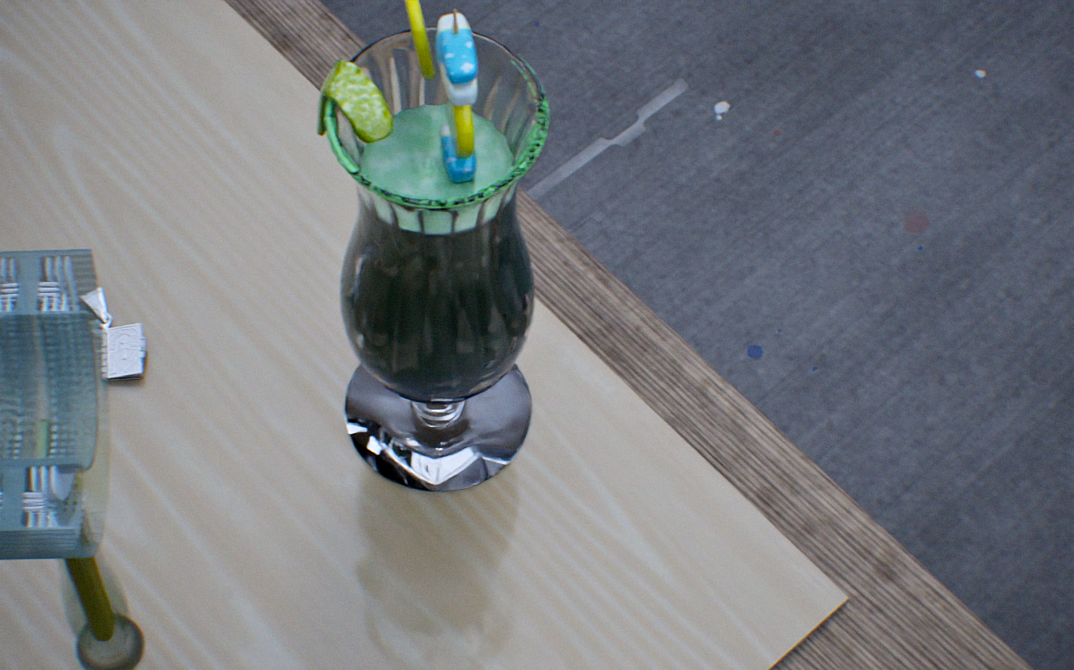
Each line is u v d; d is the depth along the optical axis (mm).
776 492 646
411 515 634
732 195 1479
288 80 711
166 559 624
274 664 610
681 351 669
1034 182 1494
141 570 622
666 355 668
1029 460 1386
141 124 700
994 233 1472
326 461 642
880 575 634
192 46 716
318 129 537
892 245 1464
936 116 1519
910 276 1452
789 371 1412
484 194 512
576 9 1554
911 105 1523
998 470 1381
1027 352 1426
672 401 660
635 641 617
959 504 1368
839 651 621
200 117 702
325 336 663
